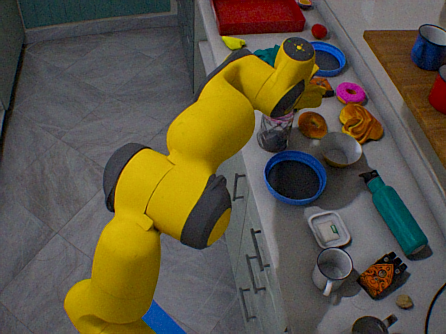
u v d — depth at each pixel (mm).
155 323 1179
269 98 940
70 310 822
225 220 673
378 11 1410
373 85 1497
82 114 2683
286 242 1161
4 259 2040
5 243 2096
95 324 784
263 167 1316
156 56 3063
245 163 1324
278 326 1225
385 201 1177
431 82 982
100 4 3043
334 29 1743
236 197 1521
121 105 2743
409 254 1116
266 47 1688
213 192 664
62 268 2036
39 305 1908
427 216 1226
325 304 1053
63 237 2143
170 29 3277
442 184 1191
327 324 1021
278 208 1228
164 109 2733
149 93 2820
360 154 1293
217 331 1888
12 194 2286
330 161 1285
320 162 1337
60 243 2121
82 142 2540
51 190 2317
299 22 1723
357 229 1193
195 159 683
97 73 2931
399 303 1045
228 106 729
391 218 1154
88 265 2056
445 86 870
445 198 1182
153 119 2676
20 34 2938
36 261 2049
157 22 3254
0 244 2090
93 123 2638
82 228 2182
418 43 960
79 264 2056
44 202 2267
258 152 1352
